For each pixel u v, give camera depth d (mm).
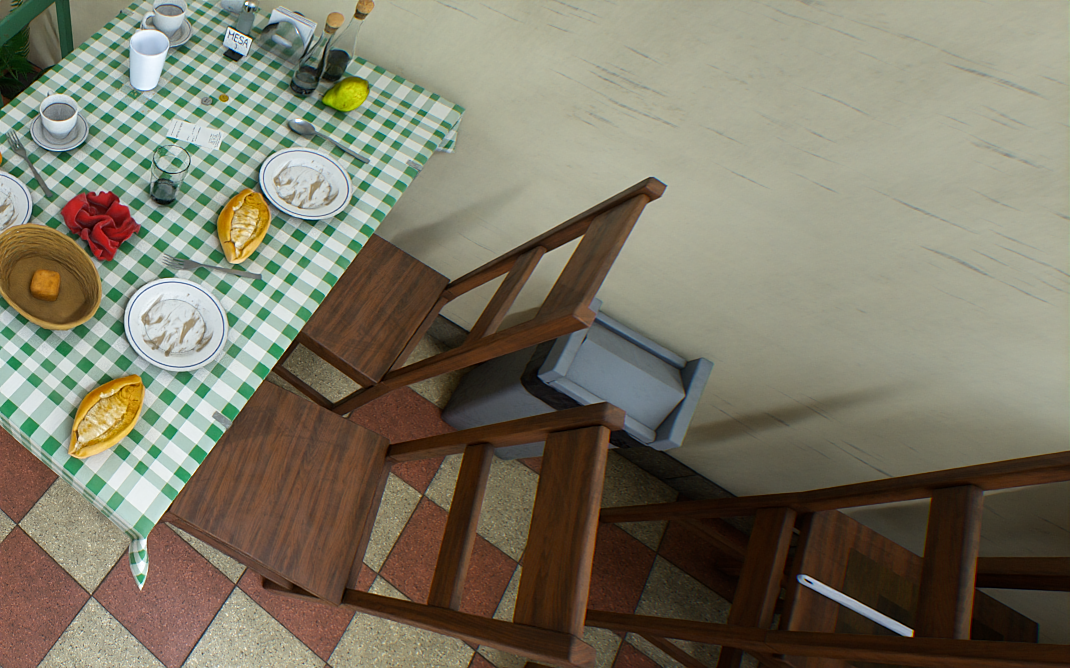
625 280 1201
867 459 1132
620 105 989
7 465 1543
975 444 994
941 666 761
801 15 778
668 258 1114
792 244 966
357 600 952
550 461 744
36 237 917
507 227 1296
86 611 1384
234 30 1125
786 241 968
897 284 912
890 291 924
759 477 1320
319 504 1061
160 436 817
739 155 929
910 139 792
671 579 1407
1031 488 985
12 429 883
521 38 1016
